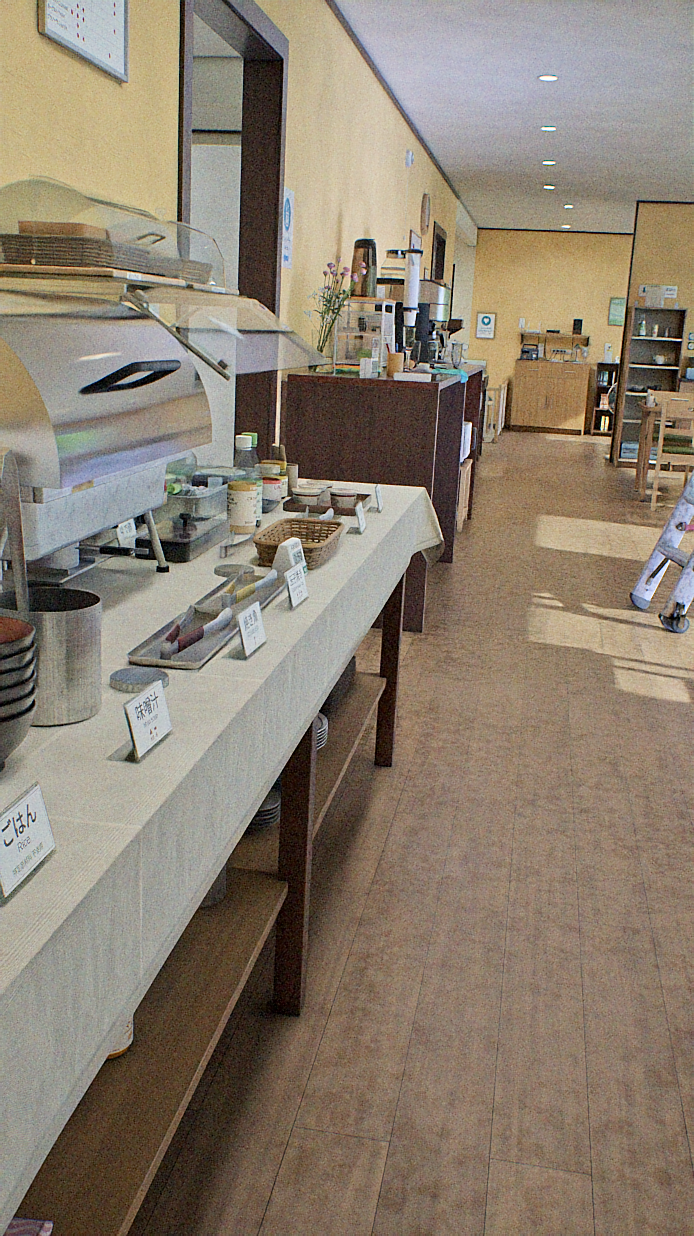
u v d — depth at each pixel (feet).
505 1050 6.431
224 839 4.017
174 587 5.871
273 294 13.900
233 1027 6.513
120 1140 4.356
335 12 15.849
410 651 14.330
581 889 8.359
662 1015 6.843
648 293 35.948
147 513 6.147
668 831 9.430
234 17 11.500
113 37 8.377
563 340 48.056
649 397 28.465
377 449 14.776
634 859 8.888
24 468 4.209
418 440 14.658
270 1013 6.663
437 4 15.468
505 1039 6.531
